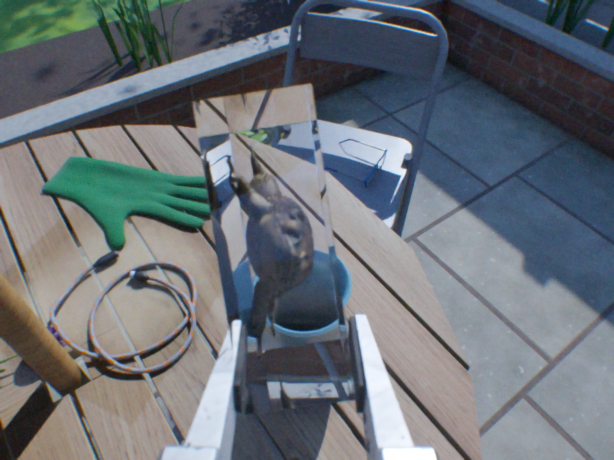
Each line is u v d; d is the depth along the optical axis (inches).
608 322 56.48
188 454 4.16
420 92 88.85
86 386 21.24
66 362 20.39
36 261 25.84
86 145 32.54
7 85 73.90
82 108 61.05
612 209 69.38
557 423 48.34
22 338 17.48
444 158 76.17
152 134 33.48
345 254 26.66
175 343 22.79
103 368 21.84
